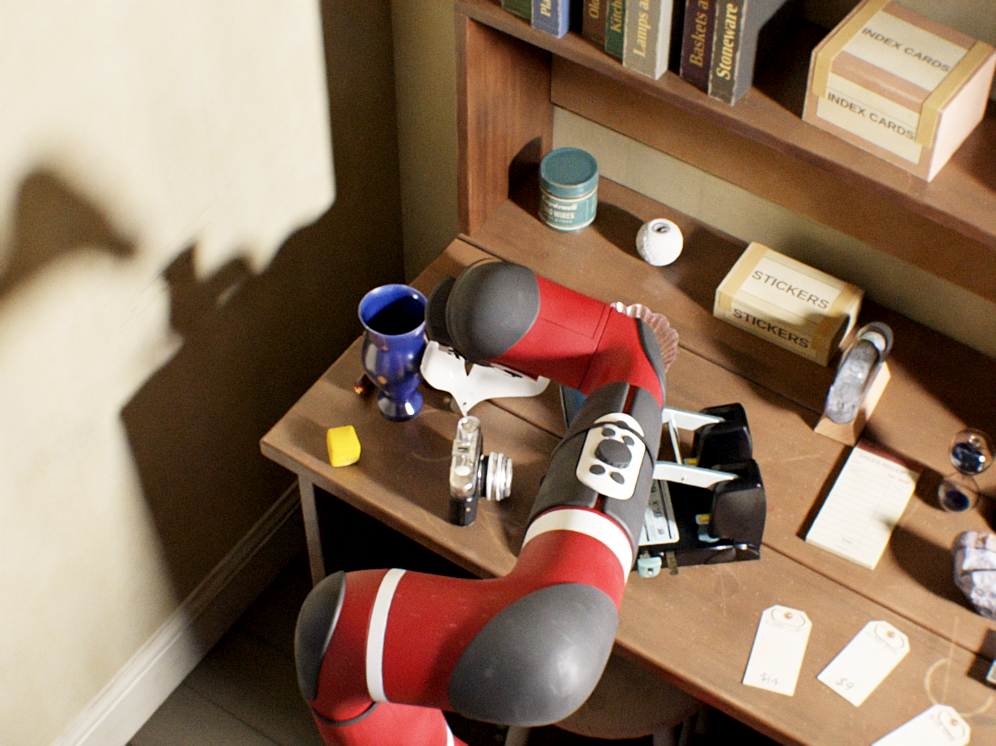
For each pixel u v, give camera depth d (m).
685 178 2.434
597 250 2.429
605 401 1.615
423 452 2.213
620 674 2.359
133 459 2.494
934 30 1.965
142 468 2.525
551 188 2.396
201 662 2.901
